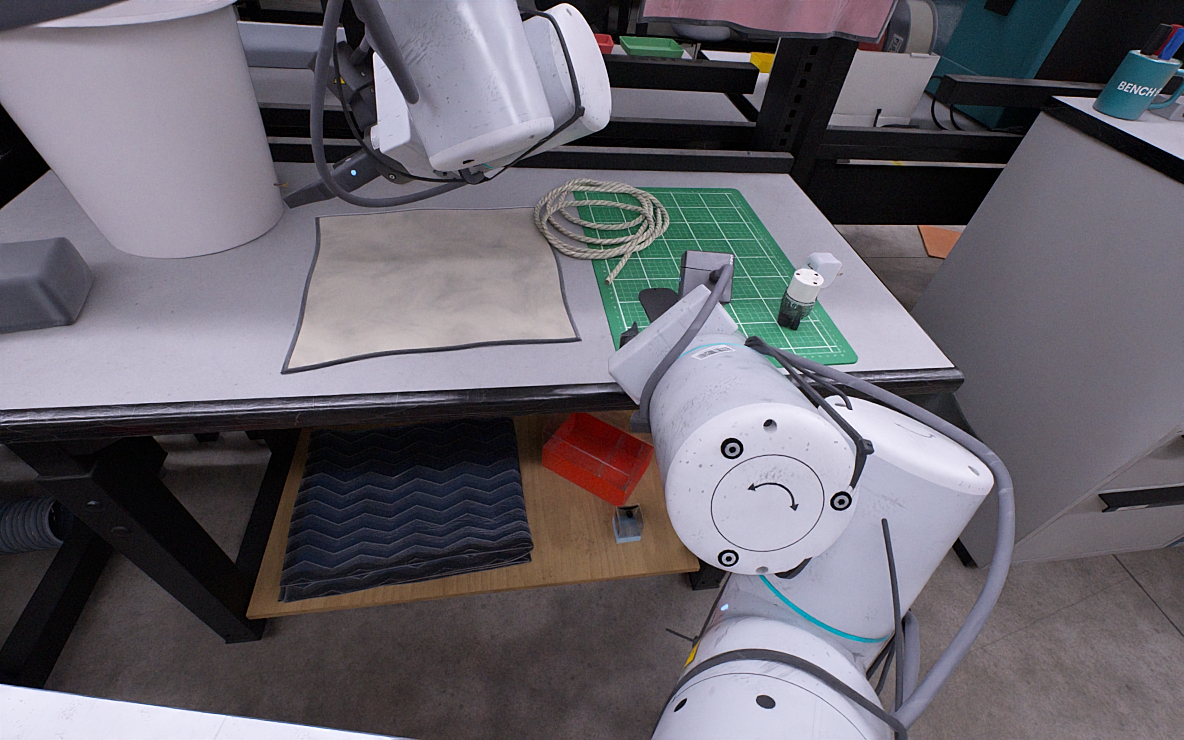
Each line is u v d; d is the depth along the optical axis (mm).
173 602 1113
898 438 288
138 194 601
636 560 1132
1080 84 1163
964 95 1116
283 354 573
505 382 573
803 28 606
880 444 285
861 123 1212
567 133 457
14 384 513
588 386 581
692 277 441
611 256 746
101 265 649
